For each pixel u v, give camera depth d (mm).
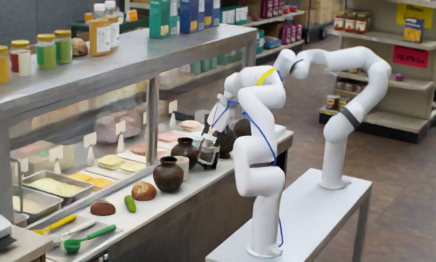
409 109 6624
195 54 3214
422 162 5869
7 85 2446
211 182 3085
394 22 6422
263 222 2539
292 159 5799
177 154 3129
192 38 3347
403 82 6271
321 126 6682
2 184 2352
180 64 3175
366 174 5547
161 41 3252
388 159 5898
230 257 2584
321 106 7340
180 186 3013
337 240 4450
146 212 2760
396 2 6346
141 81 2908
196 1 3426
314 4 10701
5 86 2433
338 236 4503
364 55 2993
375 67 2946
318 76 8616
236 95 2896
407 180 5464
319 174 3387
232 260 2564
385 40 6162
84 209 2770
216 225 3463
